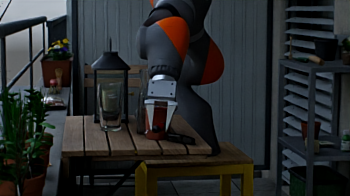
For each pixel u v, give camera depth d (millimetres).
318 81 3862
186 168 2631
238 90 4563
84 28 4367
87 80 4246
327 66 2906
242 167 2673
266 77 4569
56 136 2264
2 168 1253
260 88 4583
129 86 4247
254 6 4506
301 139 3293
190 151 1966
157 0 2292
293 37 4386
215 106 4553
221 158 2698
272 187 4431
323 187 3077
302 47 4342
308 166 2905
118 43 4406
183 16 2210
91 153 1925
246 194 2687
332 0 4560
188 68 2696
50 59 4042
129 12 4392
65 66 3657
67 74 3668
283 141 3259
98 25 4377
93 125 2335
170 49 2044
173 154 1960
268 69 4563
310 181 2915
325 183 3066
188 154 1976
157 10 2200
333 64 3015
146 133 2104
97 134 2168
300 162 4093
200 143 2042
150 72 2053
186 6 2219
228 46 4517
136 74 4451
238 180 4609
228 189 3030
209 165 2646
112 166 4502
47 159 1489
